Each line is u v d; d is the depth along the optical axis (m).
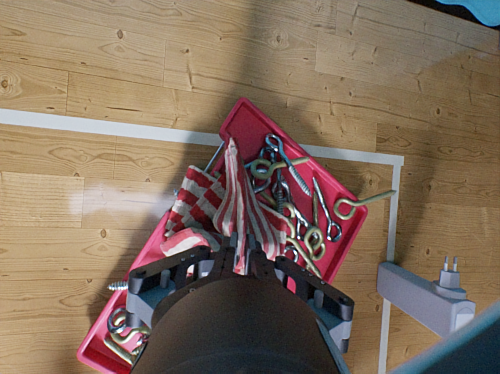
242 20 0.356
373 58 0.412
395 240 0.428
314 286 0.128
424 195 0.443
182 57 0.335
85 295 0.310
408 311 0.352
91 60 0.308
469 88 0.467
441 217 0.454
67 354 0.305
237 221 0.207
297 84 0.378
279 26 0.370
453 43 0.455
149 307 0.104
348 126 0.402
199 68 0.341
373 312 0.419
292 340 0.052
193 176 0.305
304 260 0.370
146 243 0.299
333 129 0.395
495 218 0.488
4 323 0.289
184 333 0.055
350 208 0.389
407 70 0.430
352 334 0.409
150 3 0.324
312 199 0.366
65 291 0.304
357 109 0.406
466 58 0.464
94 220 0.311
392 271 0.388
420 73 0.437
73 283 0.306
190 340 0.052
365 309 0.414
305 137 0.383
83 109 0.306
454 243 0.462
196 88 0.340
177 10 0.333
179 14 0.334
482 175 0.478
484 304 0.484
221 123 0.350
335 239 0.372
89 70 0.308
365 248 0.413
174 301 0.099
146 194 0.326
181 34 0.335
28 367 0.295
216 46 0.347
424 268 0.445
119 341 0.293
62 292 0.303
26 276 0.294
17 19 0.288
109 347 0.294
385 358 0.426
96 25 0.309
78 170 0.306
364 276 0.413
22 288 0.293
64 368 0.305
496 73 0.484
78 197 0.306
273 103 0.369
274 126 0.338
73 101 0.304
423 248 0.444
